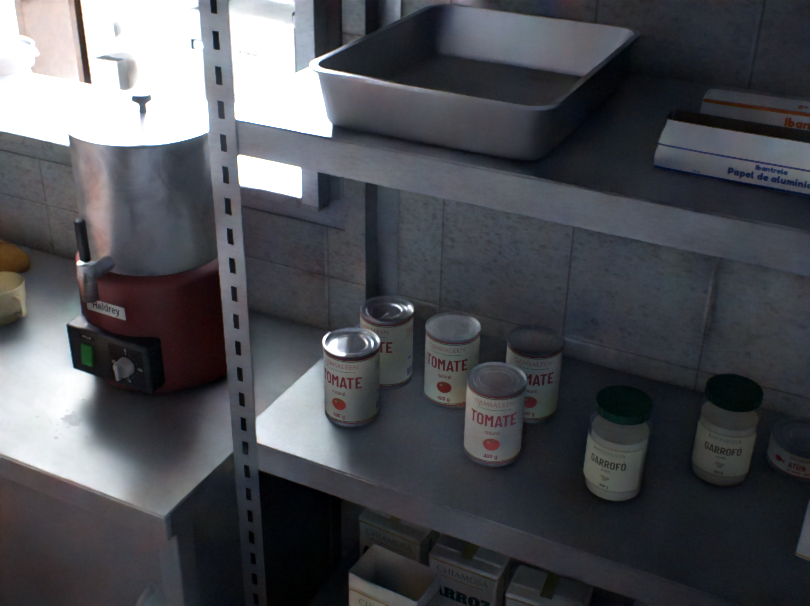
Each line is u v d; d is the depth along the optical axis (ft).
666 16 4.216
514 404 4.207
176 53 12.781
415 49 4.283
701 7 4.141
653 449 4.455
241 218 3.926
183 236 4.827
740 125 3.347
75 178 4.813
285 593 5.750
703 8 4.139
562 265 4.924
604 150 3.537
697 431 4.215
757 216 3.083
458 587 5.113
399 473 4.284
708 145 3.287
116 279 4.861
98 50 13.318
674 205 3.153
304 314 5.788
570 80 4.176
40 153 6.203
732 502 4.160
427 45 4.375
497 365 4.366
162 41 12.798
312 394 4.772
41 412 5.023
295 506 5.610
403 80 4.137
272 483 5.307
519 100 3.943
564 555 3.938
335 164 3.636
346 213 5.359
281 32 11.976
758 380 4.727
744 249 3.106
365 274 5.298
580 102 3.618
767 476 4.308
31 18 15.345
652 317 4.830
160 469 4.660
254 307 5.935
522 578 4.945
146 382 4.967
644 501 4.156
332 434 4.509
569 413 4.676
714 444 4.145
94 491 4.544
